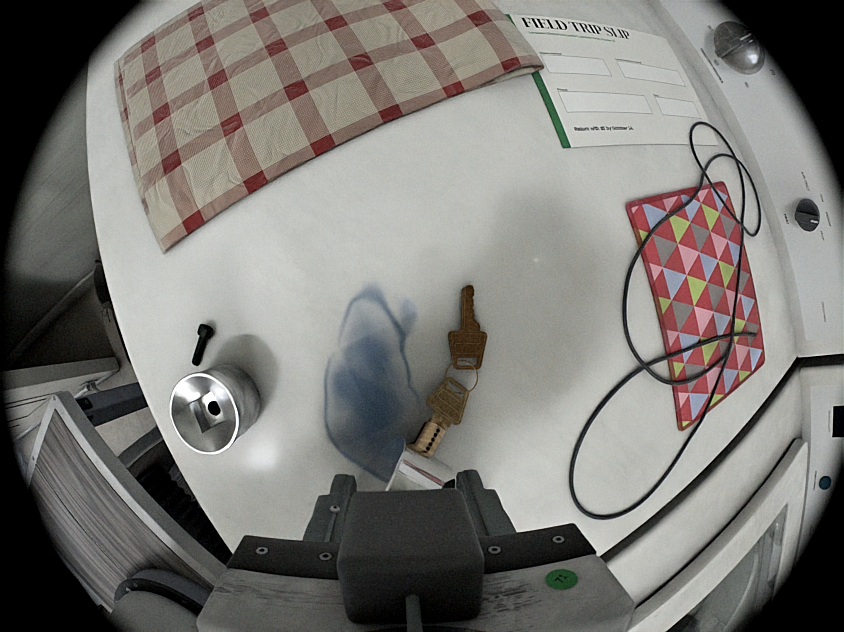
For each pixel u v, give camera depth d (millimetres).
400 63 234
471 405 248
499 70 237
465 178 247
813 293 272
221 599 71
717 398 282
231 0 208
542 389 255
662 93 277
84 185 565
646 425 271
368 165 237
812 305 278
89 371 814
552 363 256
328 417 234
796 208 250
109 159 203
